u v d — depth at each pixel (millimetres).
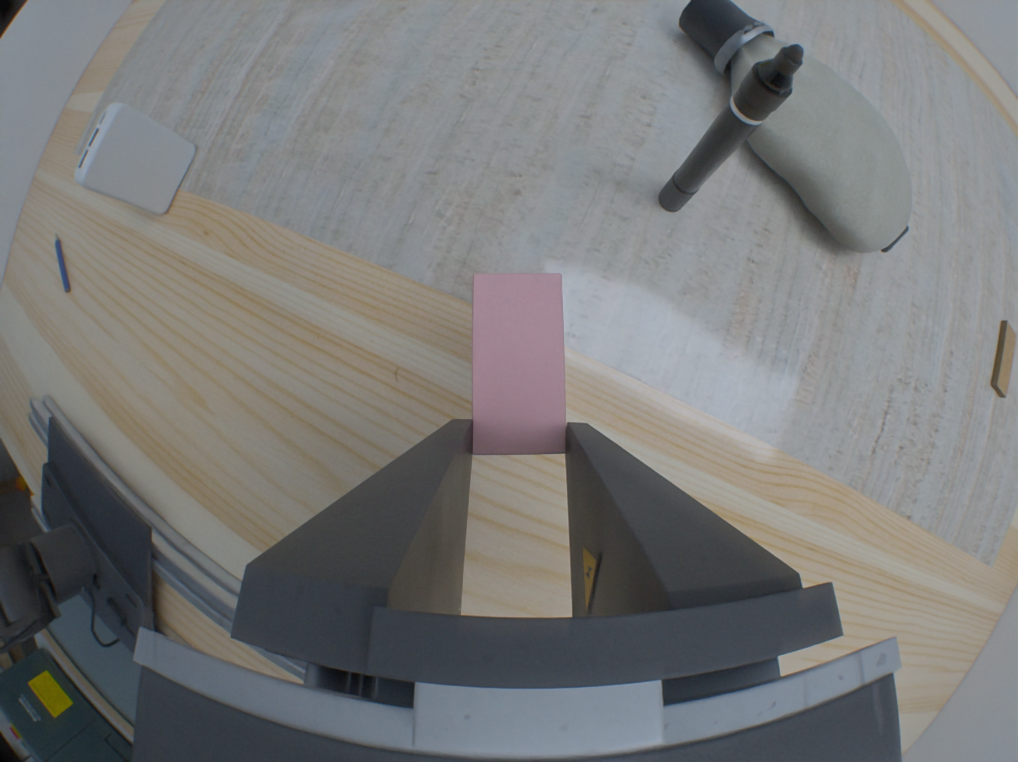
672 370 230
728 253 225
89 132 229
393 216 229
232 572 246
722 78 217
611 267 227
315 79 224
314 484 240
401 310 233
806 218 222
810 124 171
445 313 232
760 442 232
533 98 222
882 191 169
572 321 230
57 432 210
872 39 206
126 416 243
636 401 232
